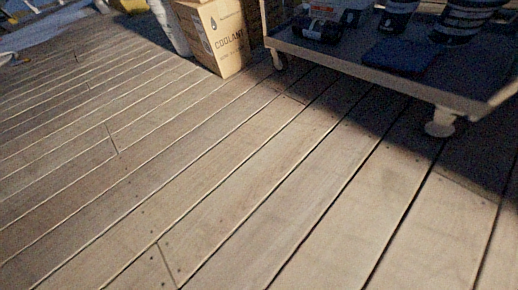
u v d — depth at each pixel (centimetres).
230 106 73.1
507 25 51.3
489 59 46.3
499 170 43.3
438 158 47.4
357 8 61.9
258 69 87.1
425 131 50.3
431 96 41.8
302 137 58.2
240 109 71.1
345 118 60.3
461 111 39.5
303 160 55.6
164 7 84.3
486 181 42.2
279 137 59.6
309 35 64.5
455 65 46.9
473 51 49.2
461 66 46.3
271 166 53.3
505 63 44.6
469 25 46.0
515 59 43.9
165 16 87.8
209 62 86.8
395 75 44.8
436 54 46.2
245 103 72.9
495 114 52.8
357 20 64.4
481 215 38.4
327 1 70.1
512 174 42.5
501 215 37.9
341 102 65.2
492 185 41.5
